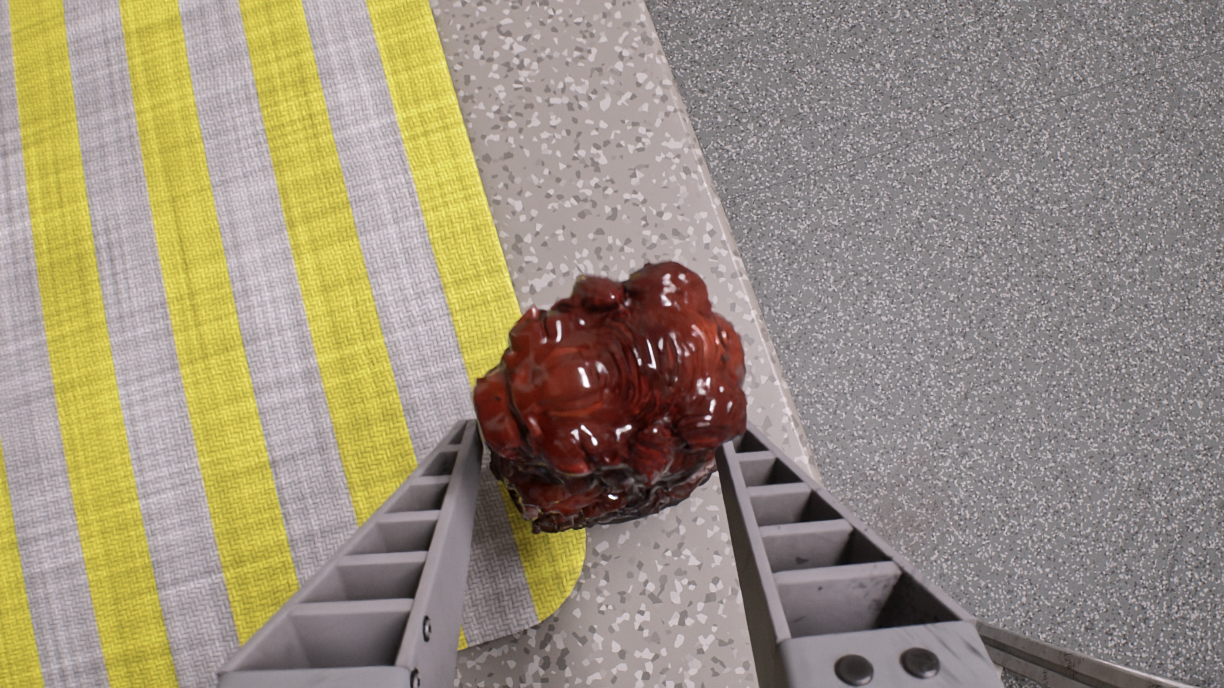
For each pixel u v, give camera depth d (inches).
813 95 49.20
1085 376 45.02
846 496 44.05
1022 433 44.46
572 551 9.21
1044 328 45.69
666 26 50.49
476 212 10.11
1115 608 42.22
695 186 10.19
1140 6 50.02
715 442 4.61
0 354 9.91
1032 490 43.77
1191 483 43.50
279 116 10.49
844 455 44.53
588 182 10.24
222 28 10.81
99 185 10.37
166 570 9.28
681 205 10.14
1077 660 28.67
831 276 46.73
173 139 10.47
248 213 10.21
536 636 9.09
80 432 9.66
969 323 45.89
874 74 49.40
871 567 4.38
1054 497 43.64
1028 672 31.80
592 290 4.64
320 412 9.63
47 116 10.62
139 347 9.87
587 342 4.57
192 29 10.83
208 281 10.03
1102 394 44.77
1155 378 44.85
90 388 9.78
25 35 10.92
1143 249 46.52
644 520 9.33
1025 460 44.13
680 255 10.00
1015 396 44.91
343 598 4.87
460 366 9.70
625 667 8.99
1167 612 42.05
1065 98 48.73
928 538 43.42
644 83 10.51
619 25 10.71
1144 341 45.34
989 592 42.68
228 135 10.46
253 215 10.20
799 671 3.76
